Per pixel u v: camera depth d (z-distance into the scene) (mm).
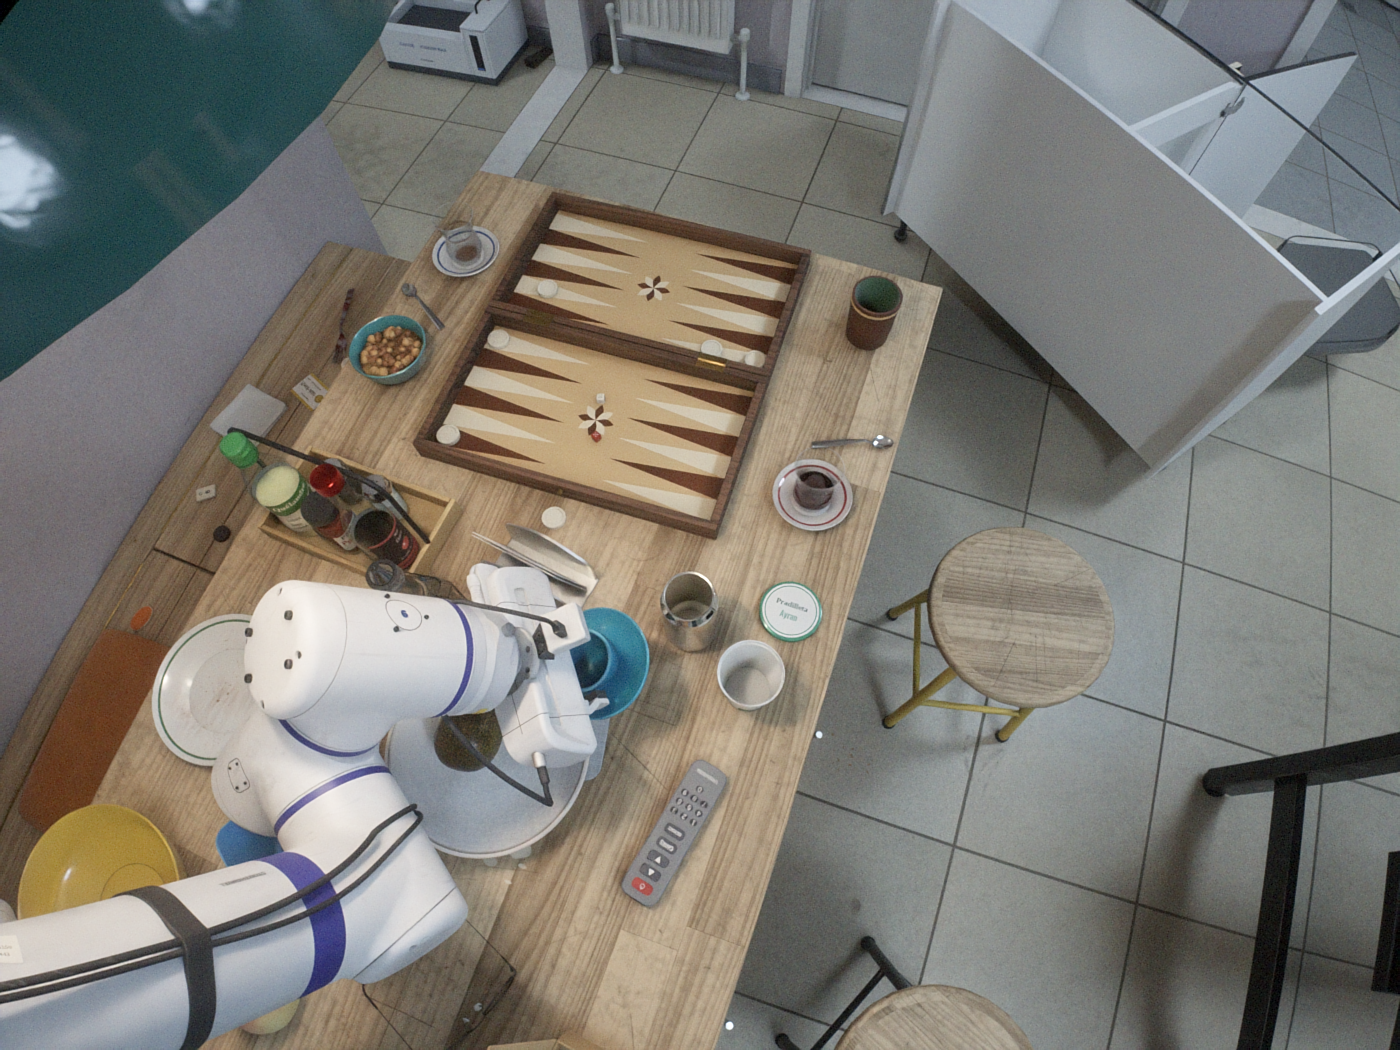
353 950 485
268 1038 743
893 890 1494
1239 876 1493
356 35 190
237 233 1352
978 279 1895
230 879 440
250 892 438
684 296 1123
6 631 1116
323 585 533
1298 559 1781
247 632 527
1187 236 1340
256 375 1436
